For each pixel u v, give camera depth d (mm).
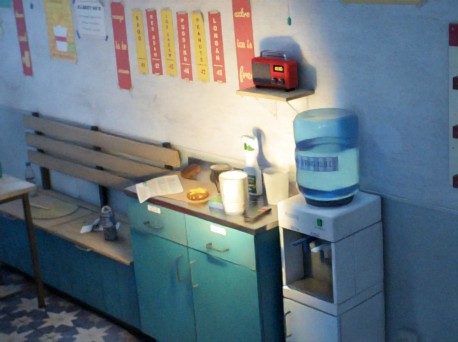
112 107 4602
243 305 3483
